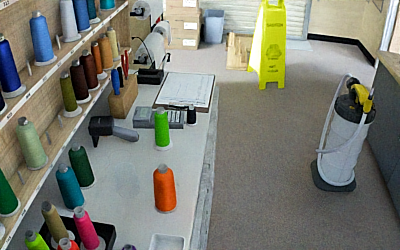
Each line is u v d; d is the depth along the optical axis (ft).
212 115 4.389
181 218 2.829
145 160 3.451
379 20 11.860
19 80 2.286
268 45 10.047
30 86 2.385
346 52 13.687
